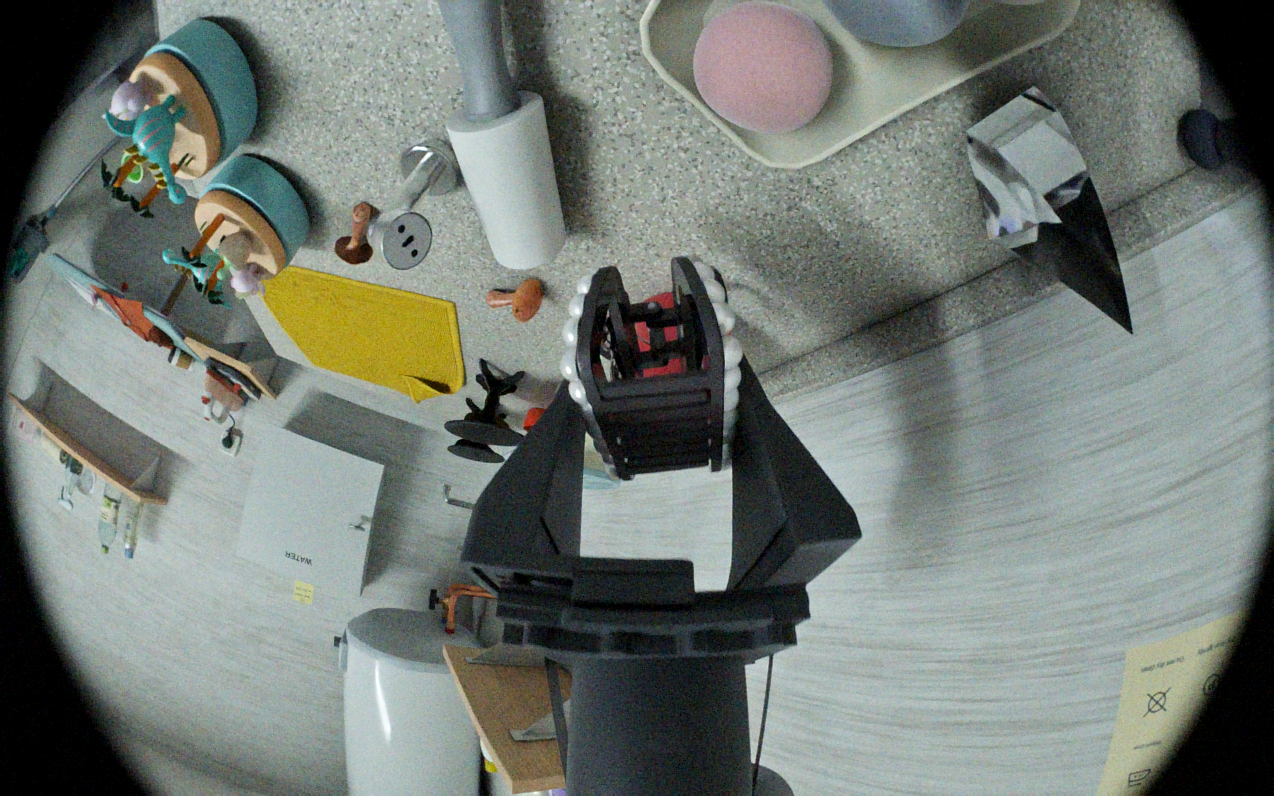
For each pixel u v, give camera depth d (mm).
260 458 775
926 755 139
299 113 146
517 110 149
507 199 179
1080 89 74
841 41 117
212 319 818
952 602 192
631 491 601
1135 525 90
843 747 195
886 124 154
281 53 102
